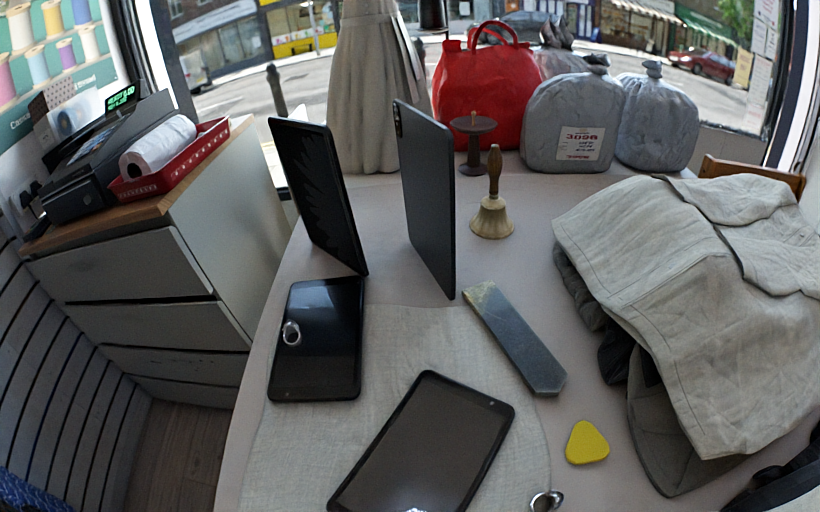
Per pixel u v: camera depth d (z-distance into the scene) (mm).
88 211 486
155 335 750
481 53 740
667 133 671
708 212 337
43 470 460
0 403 374
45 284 604
